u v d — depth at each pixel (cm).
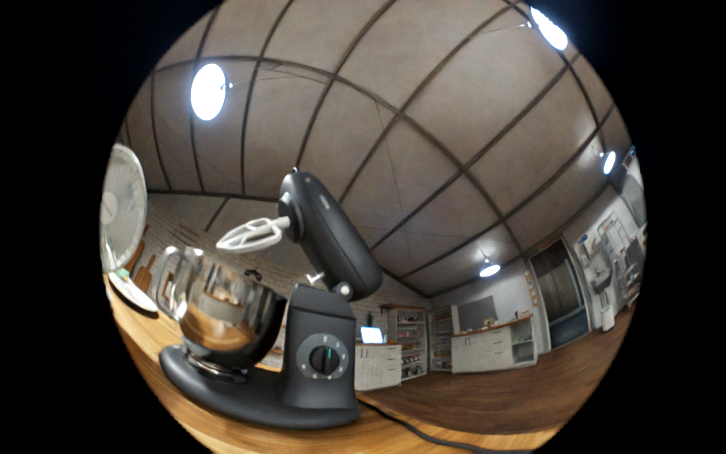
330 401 12.2
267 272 232.9
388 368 194.1
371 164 234.8
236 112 133.5
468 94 120.6
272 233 289.5
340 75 147.6
